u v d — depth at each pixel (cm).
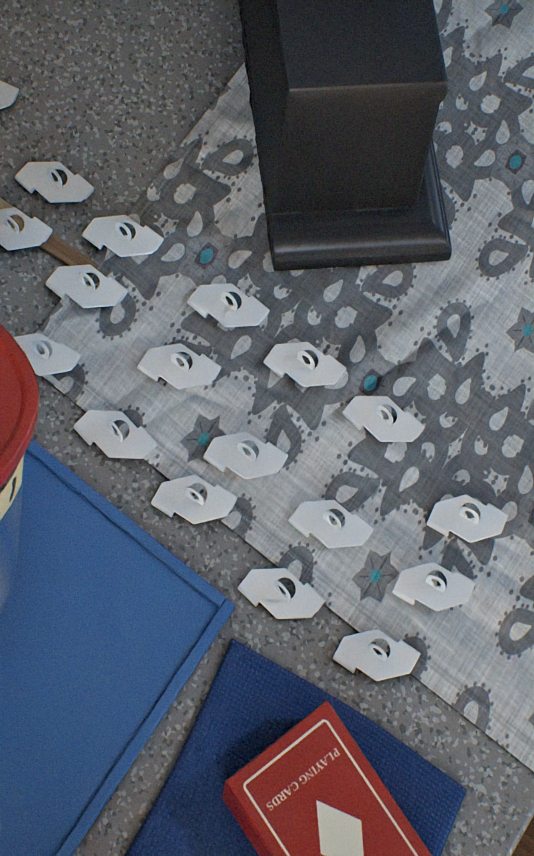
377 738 101.0
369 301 112.1
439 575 105.5
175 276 111.2
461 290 113.2
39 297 109.7
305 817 96.7
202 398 108.2
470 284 113.5
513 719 102.5
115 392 107.7
